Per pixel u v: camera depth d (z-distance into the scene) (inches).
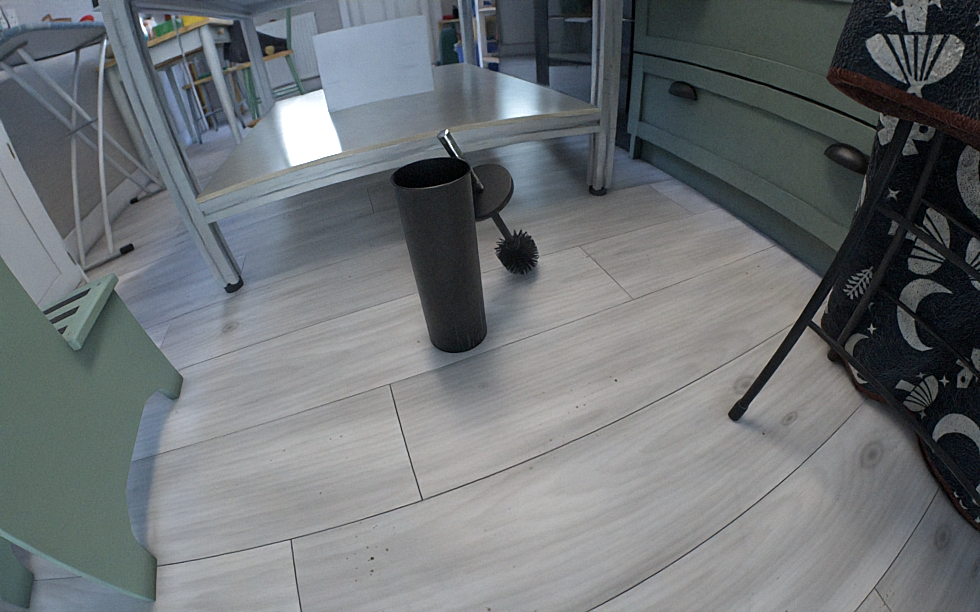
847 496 13.68
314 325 26.23
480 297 22.05
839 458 15.29
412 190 16.21
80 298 15.10
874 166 12.66
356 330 25.56
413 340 24.53
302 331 25.84
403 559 14.59
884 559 10.76
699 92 31.11
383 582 13.80
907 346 14.04
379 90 40.27
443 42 98.57
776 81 22.93
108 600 11.05
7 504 6.33
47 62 31.43
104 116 49.87
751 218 32.57
